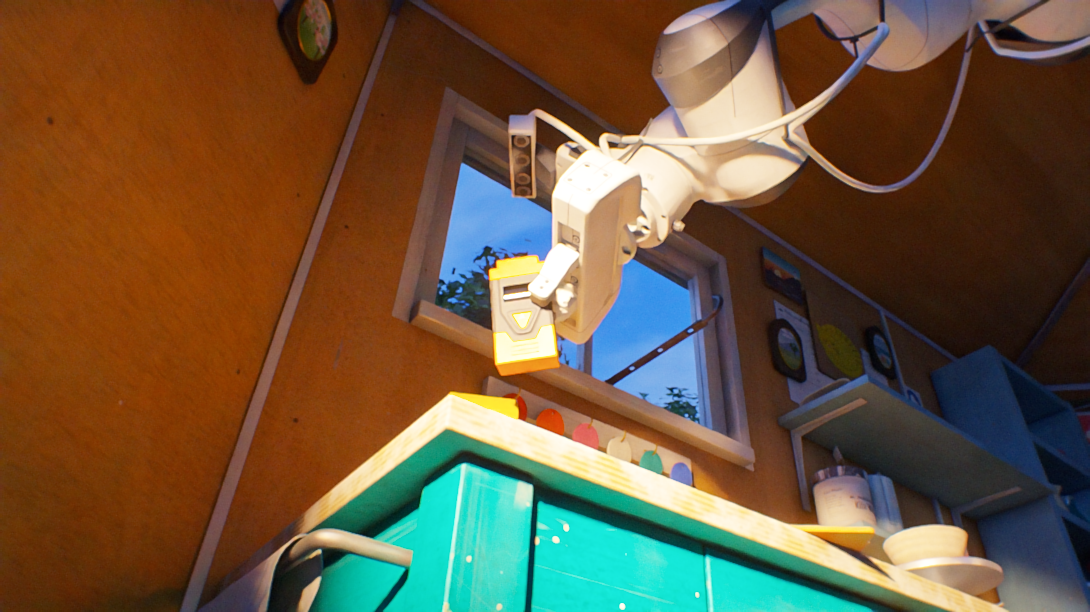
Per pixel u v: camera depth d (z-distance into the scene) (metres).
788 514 1.456
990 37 0.755
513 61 1.632
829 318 1.979
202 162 0.819
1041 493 1.822
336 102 1.181
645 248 1.682
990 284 2.294
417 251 1.179
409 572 0.478
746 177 0.649
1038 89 1.881
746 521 0.567
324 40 1.105
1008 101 1.890
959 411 2.136
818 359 1.834
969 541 1.896
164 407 0.734
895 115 1.867
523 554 0.450
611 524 0.520
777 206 1.988
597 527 0.511
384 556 0.460
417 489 0.509
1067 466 2.103
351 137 1.208
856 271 2.176
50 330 0.598
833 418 1.556
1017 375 2.213
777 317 1.822
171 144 0.766
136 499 0.686
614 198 0.595
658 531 0.546
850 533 0.610
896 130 1.895
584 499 0.513
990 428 2.039
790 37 1.698
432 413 0.462
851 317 2.109
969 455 1.671
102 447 0.648
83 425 0.628
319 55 1.090
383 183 1.206
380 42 1.377
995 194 2.075
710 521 0.542
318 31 1.087
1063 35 0.726
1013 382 2.244
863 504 1.401
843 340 1.971
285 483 0.866
